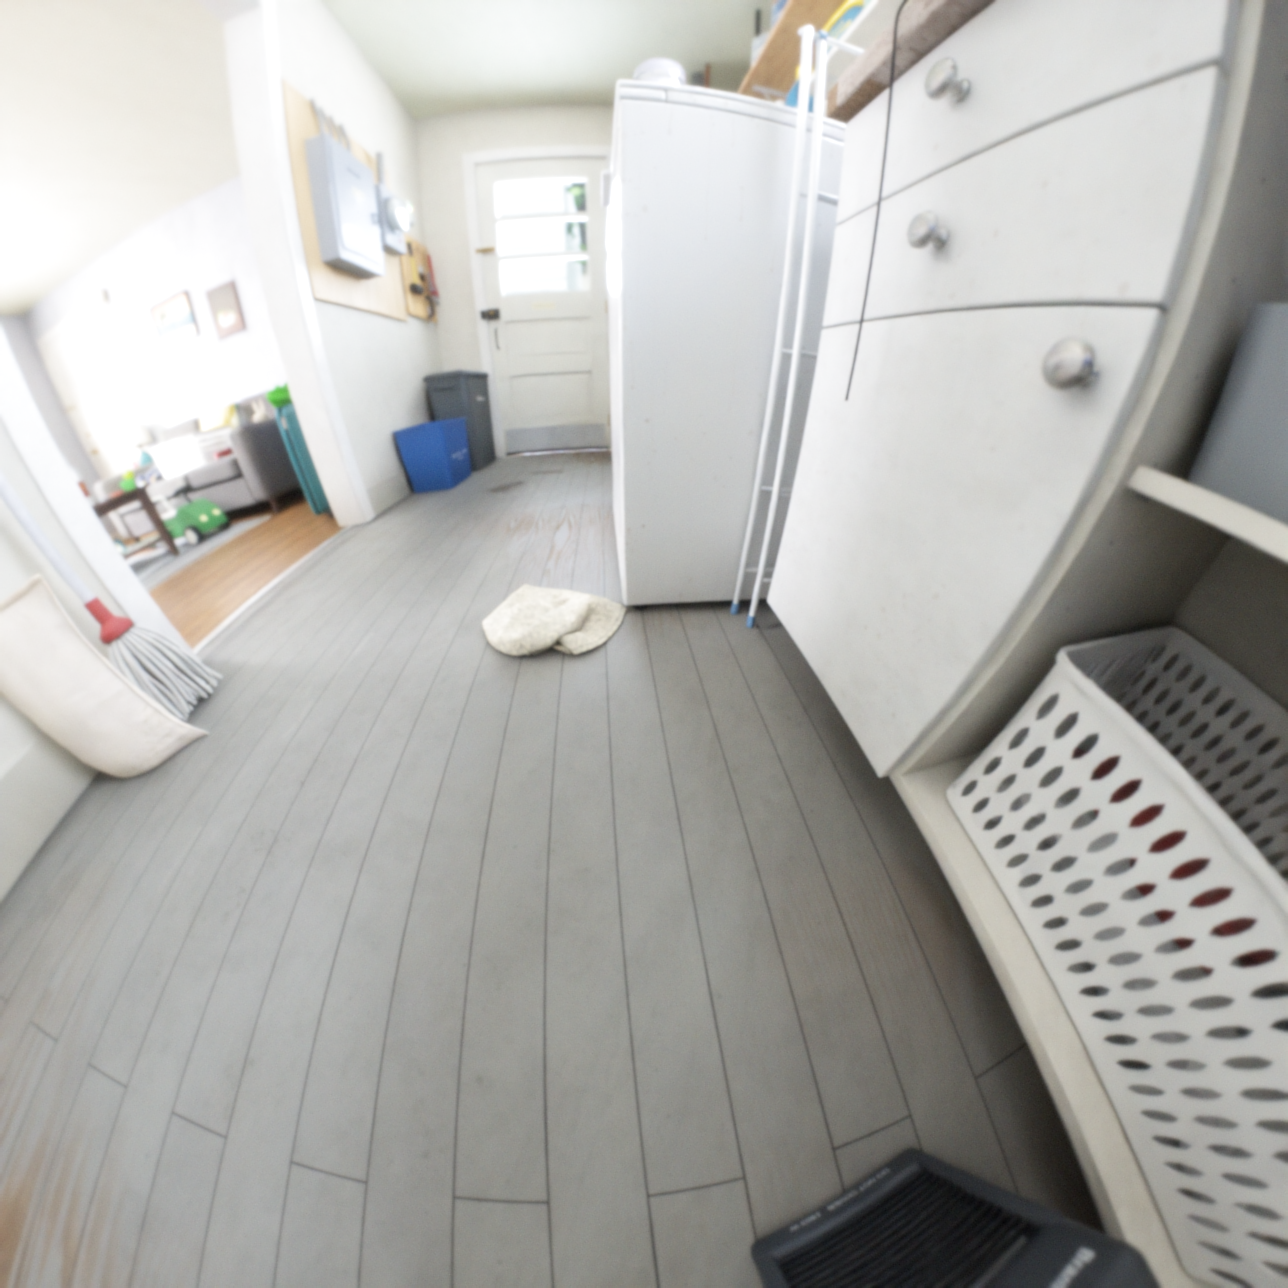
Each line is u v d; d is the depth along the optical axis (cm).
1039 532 17.8
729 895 34.4
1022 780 22.6
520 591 83.1
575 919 32.2
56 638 20.8
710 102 23.4
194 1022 14.5
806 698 58.8
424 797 42.3
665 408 52.1
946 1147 12.0
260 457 145.6
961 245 16.6
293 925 26.1
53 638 20.4
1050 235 10.4
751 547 70.6
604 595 84.5
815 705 57.5
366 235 88.0
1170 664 26.4
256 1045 15.6
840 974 26.7
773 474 61.0
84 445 134.1
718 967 28.4
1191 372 8.0
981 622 23.5
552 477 183.4
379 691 57.3
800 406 53.2
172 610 79.0
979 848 26.4
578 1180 13.2
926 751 31.7
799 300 39.2
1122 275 7.9
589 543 109.3
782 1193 11.9
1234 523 7.4
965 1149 11.3
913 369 25.8
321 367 94.7
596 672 63.5
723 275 39.6
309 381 94.8
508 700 57.5
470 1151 14.0
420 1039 20.8
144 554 134.2
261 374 166.8
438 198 129.9
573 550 105.1
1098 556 16.8
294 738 47.0
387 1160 11.8
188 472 135.3
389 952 26.7
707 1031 23.6
